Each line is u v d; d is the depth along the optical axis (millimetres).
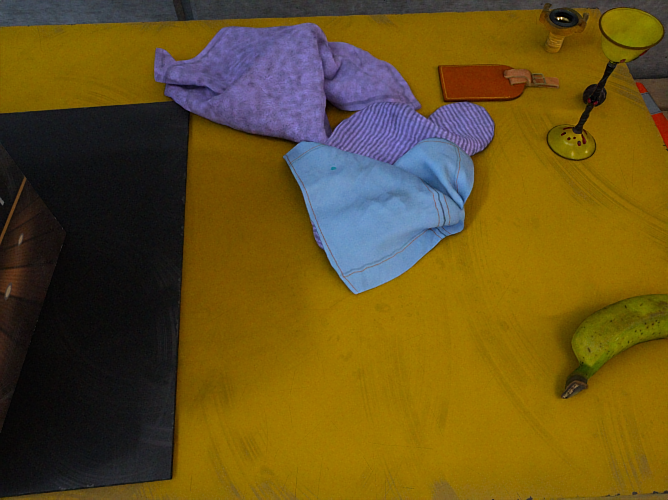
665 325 469
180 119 638
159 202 575
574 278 532
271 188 591
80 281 526
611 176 598
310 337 500
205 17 1141
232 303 519
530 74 670
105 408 462
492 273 535
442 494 431
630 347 495
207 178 598
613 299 520
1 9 1105
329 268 538
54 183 589
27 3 1096
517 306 516
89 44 716
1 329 449
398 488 433
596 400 470
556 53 704
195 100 627
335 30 729
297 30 654
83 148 615
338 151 585
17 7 1103
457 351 493
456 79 673
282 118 603
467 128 629
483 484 435
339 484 435
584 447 449
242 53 682
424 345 496
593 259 543
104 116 641
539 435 454
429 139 574
